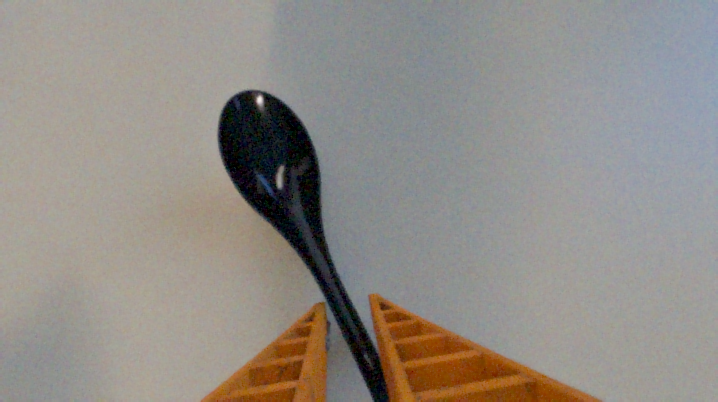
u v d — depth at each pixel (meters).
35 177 0.216
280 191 0.209
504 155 0.228
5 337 0.174
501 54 0.272
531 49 0.275
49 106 0.242
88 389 0.164
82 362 0.169
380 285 0.189
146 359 0.170
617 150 0.232
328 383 0.167
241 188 0.191
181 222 0.204
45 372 0.167
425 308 0.183
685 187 0.219
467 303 0.185
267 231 0.202
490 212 0.209
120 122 0.236
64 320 0.178
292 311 0.182
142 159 0.223
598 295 0.188
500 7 0.298
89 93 0.248
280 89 0.252
